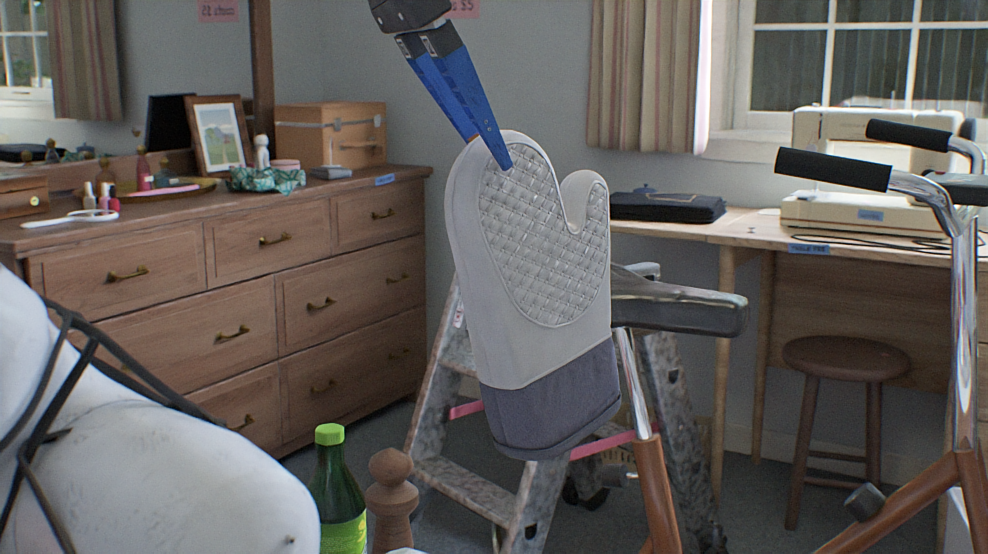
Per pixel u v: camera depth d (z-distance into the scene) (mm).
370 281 3167
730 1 2842
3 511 492
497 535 2072
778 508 2715
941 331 2682
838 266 2787
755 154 2878
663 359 2162
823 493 2805
